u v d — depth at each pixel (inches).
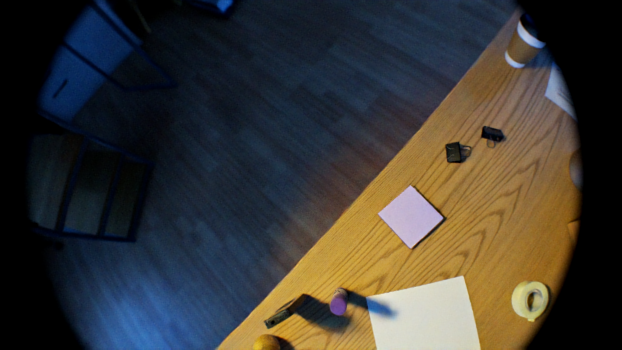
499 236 13.44
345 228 15.33
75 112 66.98
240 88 56.31
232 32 62.12
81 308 49.35
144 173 52.70
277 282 43.24
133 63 67.31
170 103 59.46
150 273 48.30
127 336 45.53
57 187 35.51
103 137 61.52
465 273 13.32
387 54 51.47
